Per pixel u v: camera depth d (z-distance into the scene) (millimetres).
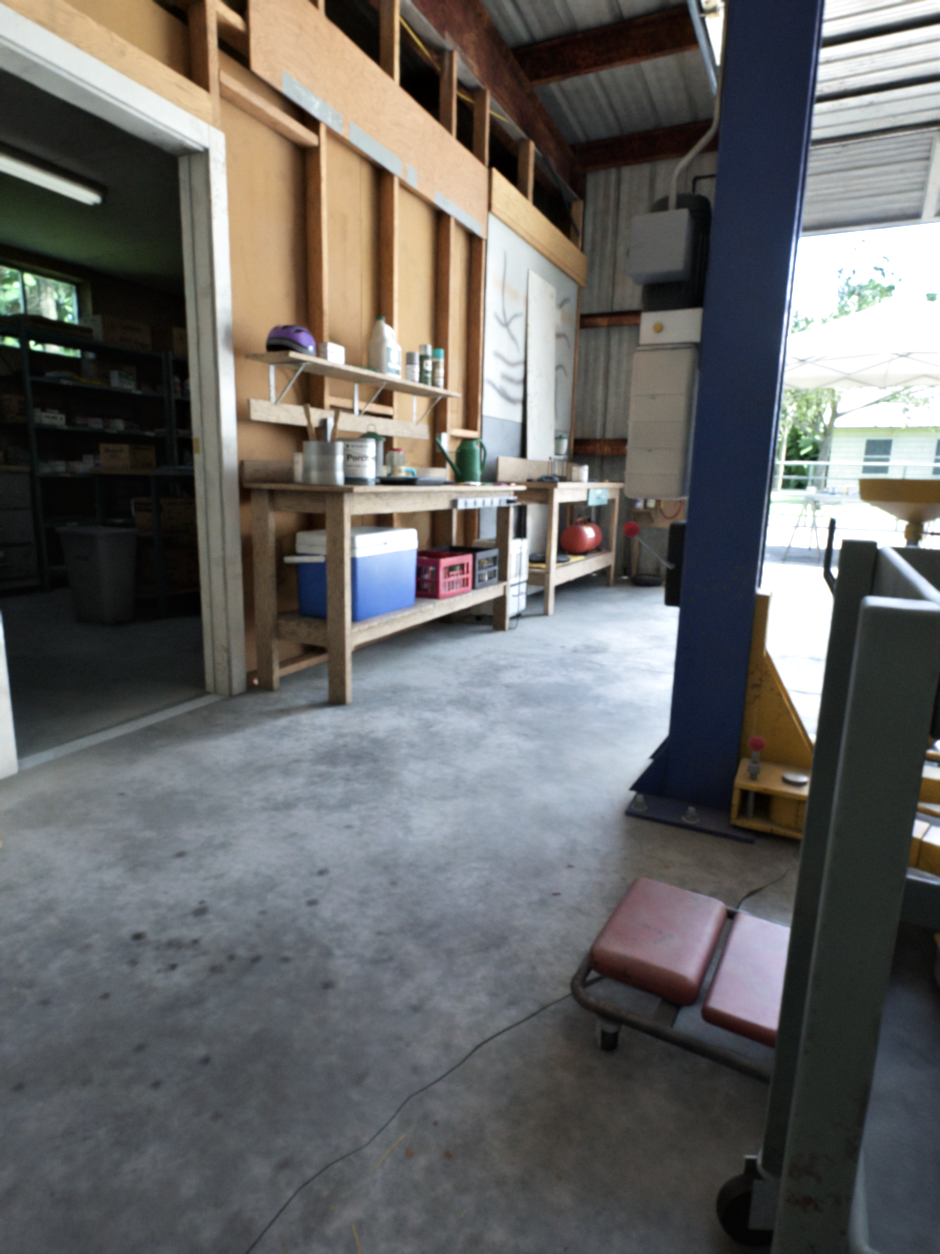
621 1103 1058
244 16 2801
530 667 3468
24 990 1255
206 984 1280
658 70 5143
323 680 3166
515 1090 1075
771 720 1953
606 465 6610
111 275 5787
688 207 1813
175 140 2430
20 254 5143
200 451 2741
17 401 5080
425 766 2261
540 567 4875
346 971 1323
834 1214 366
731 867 1713
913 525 2248
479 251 4515
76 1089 1058
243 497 2995
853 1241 380
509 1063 1125
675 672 1973
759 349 1745
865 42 3753
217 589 2841
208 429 2719
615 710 2855
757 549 1825
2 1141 974
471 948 1396
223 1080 1080
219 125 2564
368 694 2982
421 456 4273
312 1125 1009
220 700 2856
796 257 1858
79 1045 1139
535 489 4689
